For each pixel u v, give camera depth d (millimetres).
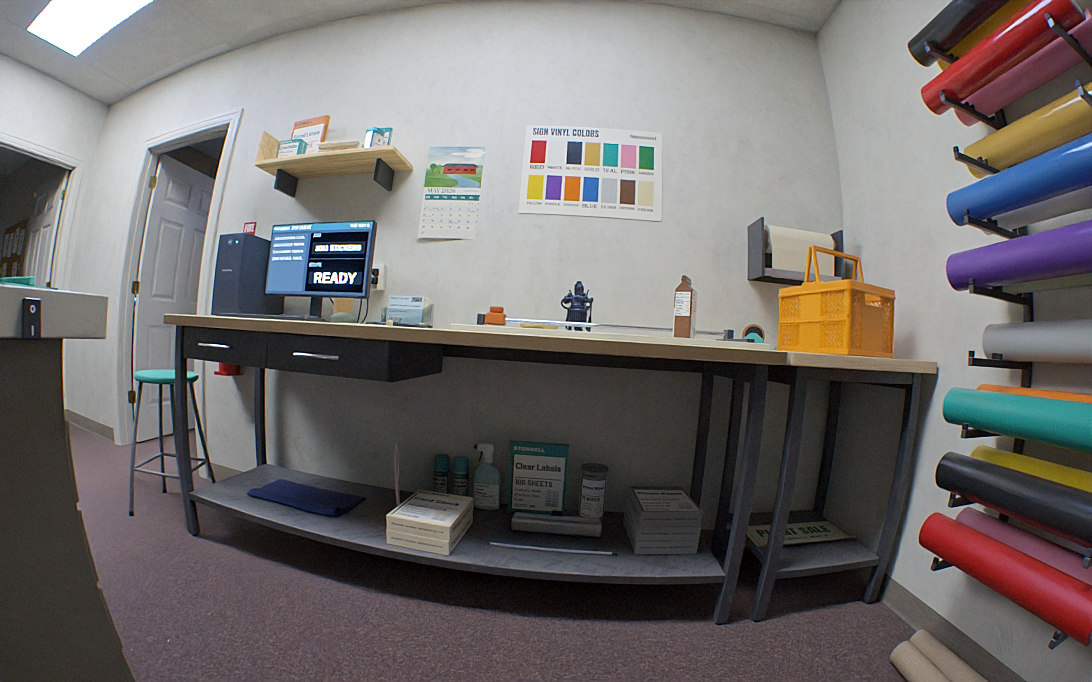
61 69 1238
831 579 1385
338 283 1638
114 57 1465
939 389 1095
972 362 713
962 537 665
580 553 1342
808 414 1754
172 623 757
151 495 1468
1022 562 462
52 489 187
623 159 1790
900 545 1155
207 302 1893
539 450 1681
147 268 2130
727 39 1769
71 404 1982
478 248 1822
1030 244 525
